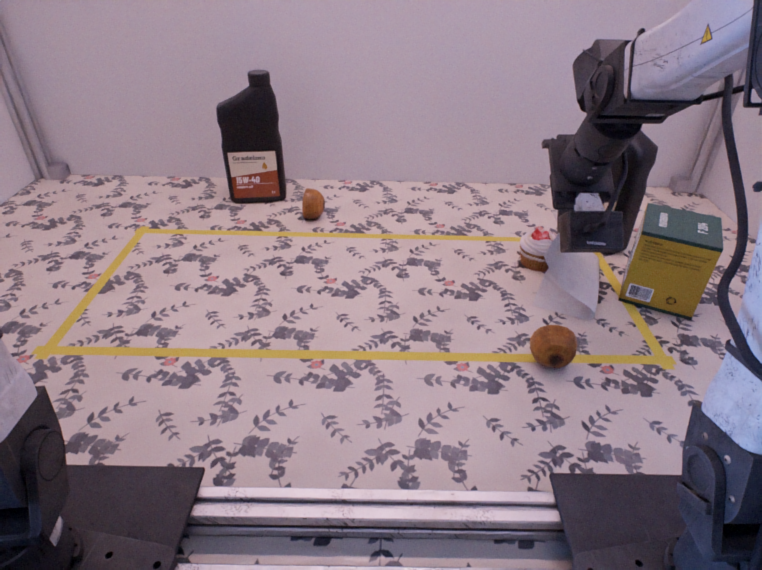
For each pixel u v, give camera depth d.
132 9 0.907
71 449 0.526
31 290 0.747
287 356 0.644
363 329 0.691
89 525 0.423
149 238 0.875
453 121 1.018
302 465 0.516
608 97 0.496
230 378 0.612
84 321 0.692
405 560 0.441
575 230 0.608
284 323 0.697
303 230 0.909
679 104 0.465
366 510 0.445
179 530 0.421
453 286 0.777
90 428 0.548
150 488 0.452
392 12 0.908
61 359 0.632
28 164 1.039
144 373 0.616
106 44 0.940
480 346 0.667
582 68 0.584
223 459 0.520
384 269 0.811
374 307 0.731
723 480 0.327
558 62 0.954
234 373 0.619
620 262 0.843
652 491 0.459
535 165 1.070
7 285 0.756
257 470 0.510
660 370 0.638
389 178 1.088
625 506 0.447
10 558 0.334
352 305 0.733
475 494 0.460
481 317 0.717
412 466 0.517
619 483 0.465
